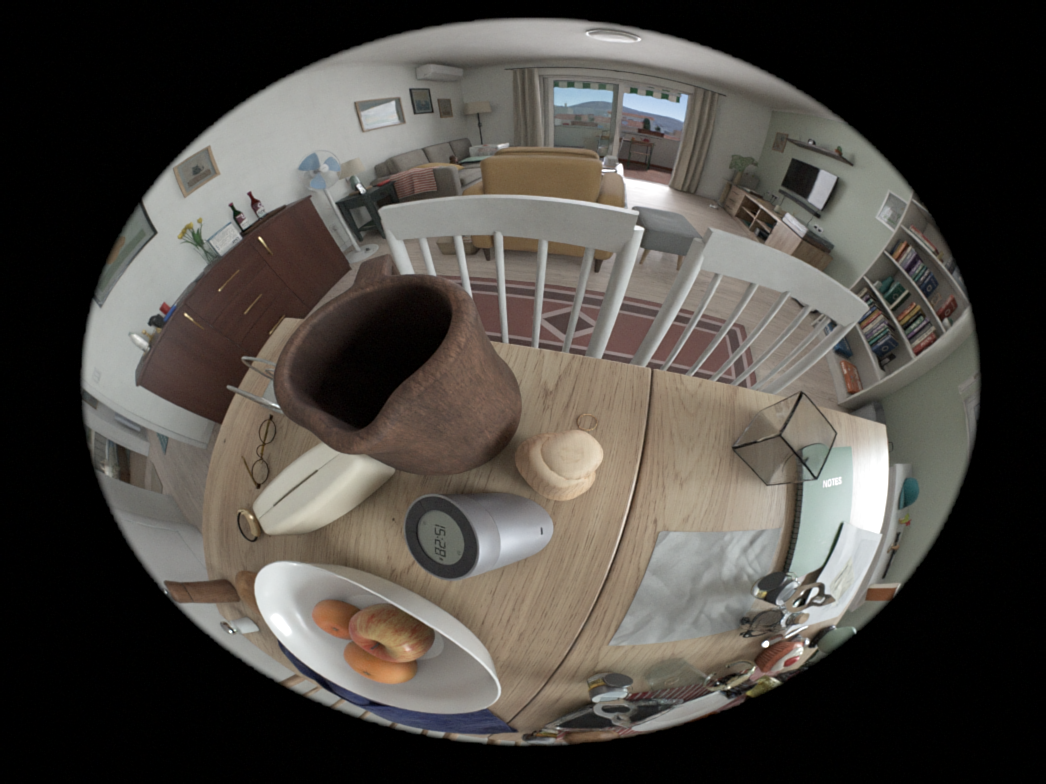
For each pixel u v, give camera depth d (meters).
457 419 0.118
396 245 0.375
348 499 0.187
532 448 0.152
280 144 0.483
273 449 0.241
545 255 0.366
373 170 1.526
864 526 0.131
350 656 0.065
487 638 0.141
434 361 0.090
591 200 0.953
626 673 0.095
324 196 1.272
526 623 0.153
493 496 0.199
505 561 0.154
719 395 0.268
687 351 1.169
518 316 1.286
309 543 0.185
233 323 0.842
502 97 1.533
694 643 0.111
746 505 0.202
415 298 0.139
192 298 0.521
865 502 0.155
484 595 0.172
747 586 0.146
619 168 1.886
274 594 0.096
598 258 1.304
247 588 0.086
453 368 0.093
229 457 0.228
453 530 0.154
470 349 0.101
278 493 0.156
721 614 0.131
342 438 0.075
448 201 0.290
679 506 0.211
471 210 0.306
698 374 1.105
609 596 0.167
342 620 0.106
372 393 0.198
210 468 0.213
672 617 0.142
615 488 0.225
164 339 0.410
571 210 0.275
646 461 0.237
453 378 0.096
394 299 0.140
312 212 1.007
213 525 0.161
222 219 0.574
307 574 0.140
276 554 0.167
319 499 0.159
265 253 0.863
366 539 0.197
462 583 0.178
